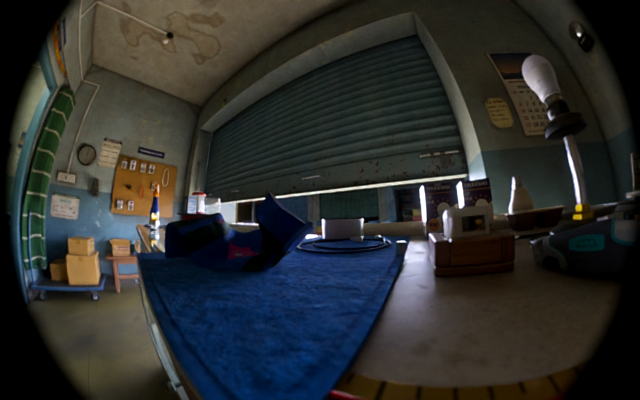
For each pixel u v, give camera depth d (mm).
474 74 554
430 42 728
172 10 742
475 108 559
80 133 796
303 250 247
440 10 627
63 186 637
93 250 859
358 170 1103
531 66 94
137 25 678
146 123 1630
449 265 112
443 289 88
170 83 1693
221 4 889
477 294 68
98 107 959
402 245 194
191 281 94
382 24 893
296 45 1273
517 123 448
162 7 657
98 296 674
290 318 67
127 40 761
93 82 795
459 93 612
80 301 477
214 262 146
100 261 975
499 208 485
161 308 52
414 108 957
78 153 794
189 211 755
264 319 64
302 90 1497
